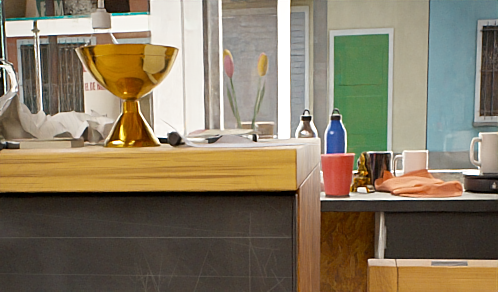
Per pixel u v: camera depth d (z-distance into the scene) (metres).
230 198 0.605
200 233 0.614
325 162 2.076
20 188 0.615
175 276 0.623
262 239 0.606
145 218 0.619
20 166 0.613
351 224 2.417
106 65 0.675
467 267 0.812
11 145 0.699
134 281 0.629
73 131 0.865
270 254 0.607
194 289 0.622
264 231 0.605
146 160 0.594
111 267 0.631
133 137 0.702
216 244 0.613
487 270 0.808
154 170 0.595
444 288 0.814
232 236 0.610
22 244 0.641
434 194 2.010
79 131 0.846
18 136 0.856
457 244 1.965
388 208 1.964
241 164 0.583
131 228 0.623
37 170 0.611
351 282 2.445
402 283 0.822
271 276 0.609
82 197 0.626
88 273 0.635
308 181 0.745
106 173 0.601
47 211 0.633
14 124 0.852
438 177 2.427
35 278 0.643
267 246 0.606
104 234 0.627
